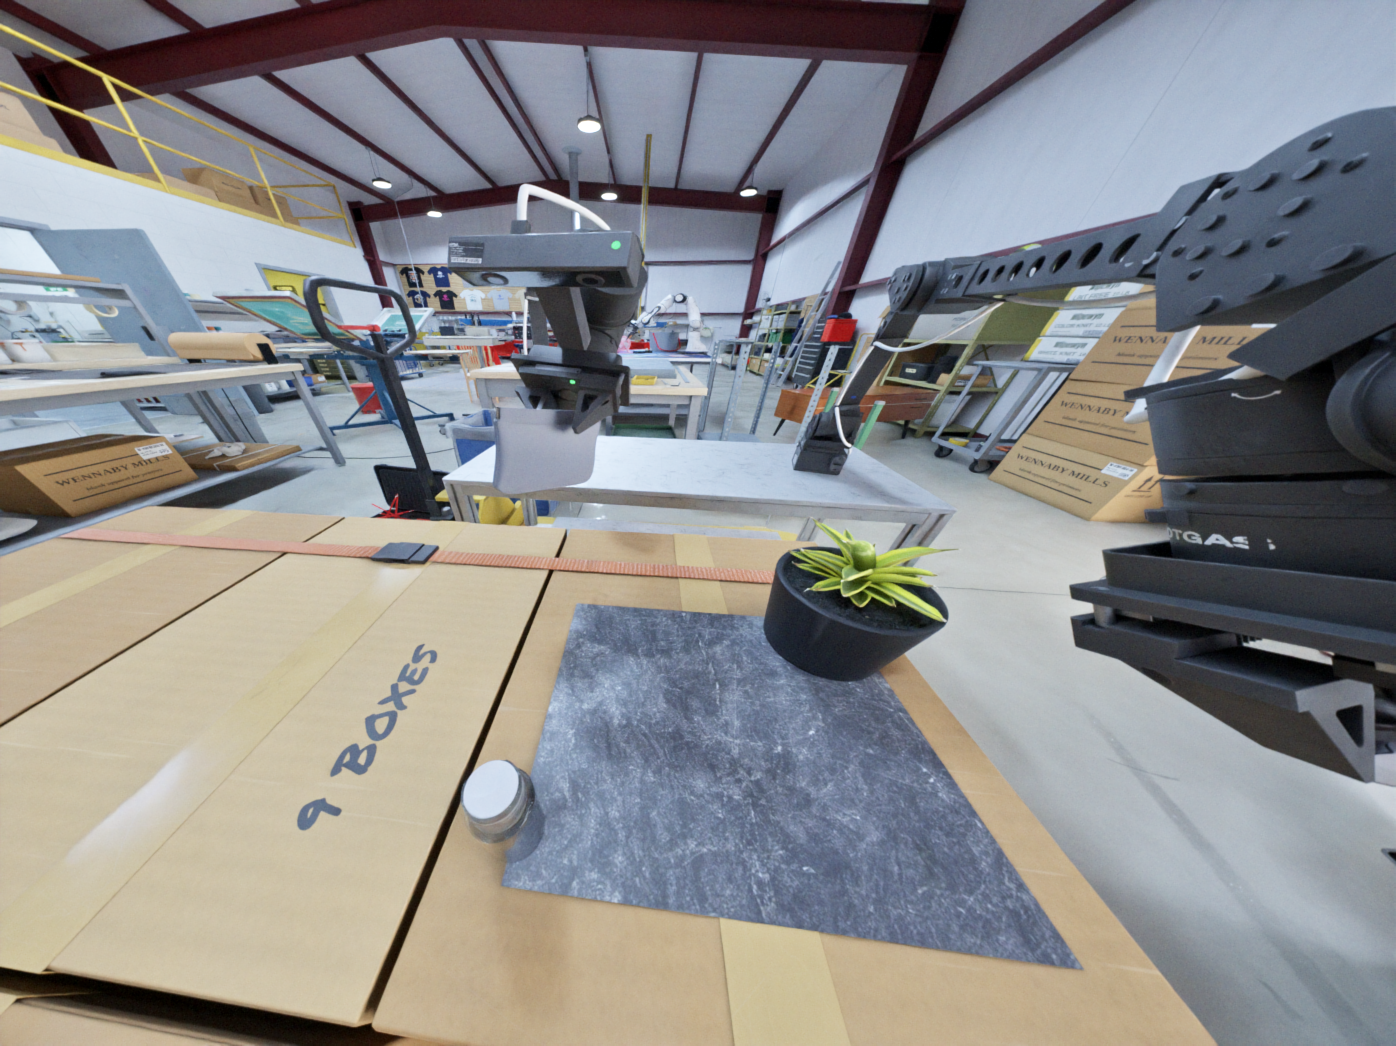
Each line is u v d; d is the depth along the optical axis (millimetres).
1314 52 1664
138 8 4163
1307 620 104
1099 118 2469
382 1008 157
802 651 301
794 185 7994
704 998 160
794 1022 155
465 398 5106
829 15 3851
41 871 197
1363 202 99
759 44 3963
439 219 10683
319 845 207
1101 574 1406
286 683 302
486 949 173
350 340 2734
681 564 462
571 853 204
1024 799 721
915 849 206
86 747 255
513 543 507
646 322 3630
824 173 6569
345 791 232
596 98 5683
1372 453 93
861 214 4798
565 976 166
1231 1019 490
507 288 11448
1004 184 3115
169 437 2311
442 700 290
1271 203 118
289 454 2216
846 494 732
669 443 1066
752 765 246
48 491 1384
